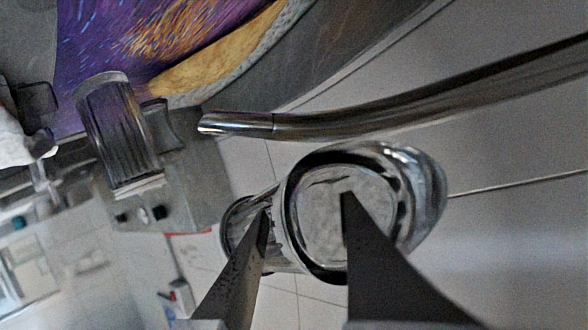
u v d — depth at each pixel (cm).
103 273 206.4
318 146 36.6
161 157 46.4
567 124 25.1
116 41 21.2
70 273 198.3
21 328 197.3
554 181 26.0
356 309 6.7
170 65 29.4
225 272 12.5
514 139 26.2
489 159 27.0
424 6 26.3
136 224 96.2
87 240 198.0
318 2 30.5
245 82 40.5
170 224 72.0
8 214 132.4
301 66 32.8
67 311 204.6
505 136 26.3
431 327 5.3
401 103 10.6
